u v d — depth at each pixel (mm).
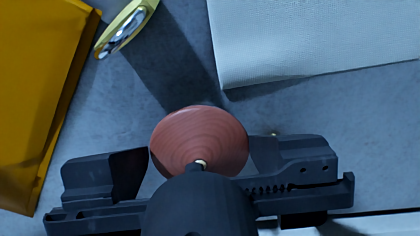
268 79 286
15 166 324
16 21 252
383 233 370
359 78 295
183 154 260
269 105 307
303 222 215
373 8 262
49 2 246
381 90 301
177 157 263
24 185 341
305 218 214
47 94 284
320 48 277
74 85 287
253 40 271
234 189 170
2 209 365
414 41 276
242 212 154
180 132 257
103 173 199
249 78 281
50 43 262
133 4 224
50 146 318
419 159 341
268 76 283
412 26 270
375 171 348
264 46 272
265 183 190
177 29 270
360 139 327
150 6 223
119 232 197
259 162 245
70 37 261
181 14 264
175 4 260
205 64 286
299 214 213
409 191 363
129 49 278
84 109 305
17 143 309
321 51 278
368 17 266
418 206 375
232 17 262
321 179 190
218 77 292
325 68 287
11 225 377
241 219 147
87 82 292
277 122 316
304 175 189
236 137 264
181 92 298
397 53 282
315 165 187
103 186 202
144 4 222
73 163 197
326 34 272
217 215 141
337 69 288
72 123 312
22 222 375
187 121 255
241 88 298
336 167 188
